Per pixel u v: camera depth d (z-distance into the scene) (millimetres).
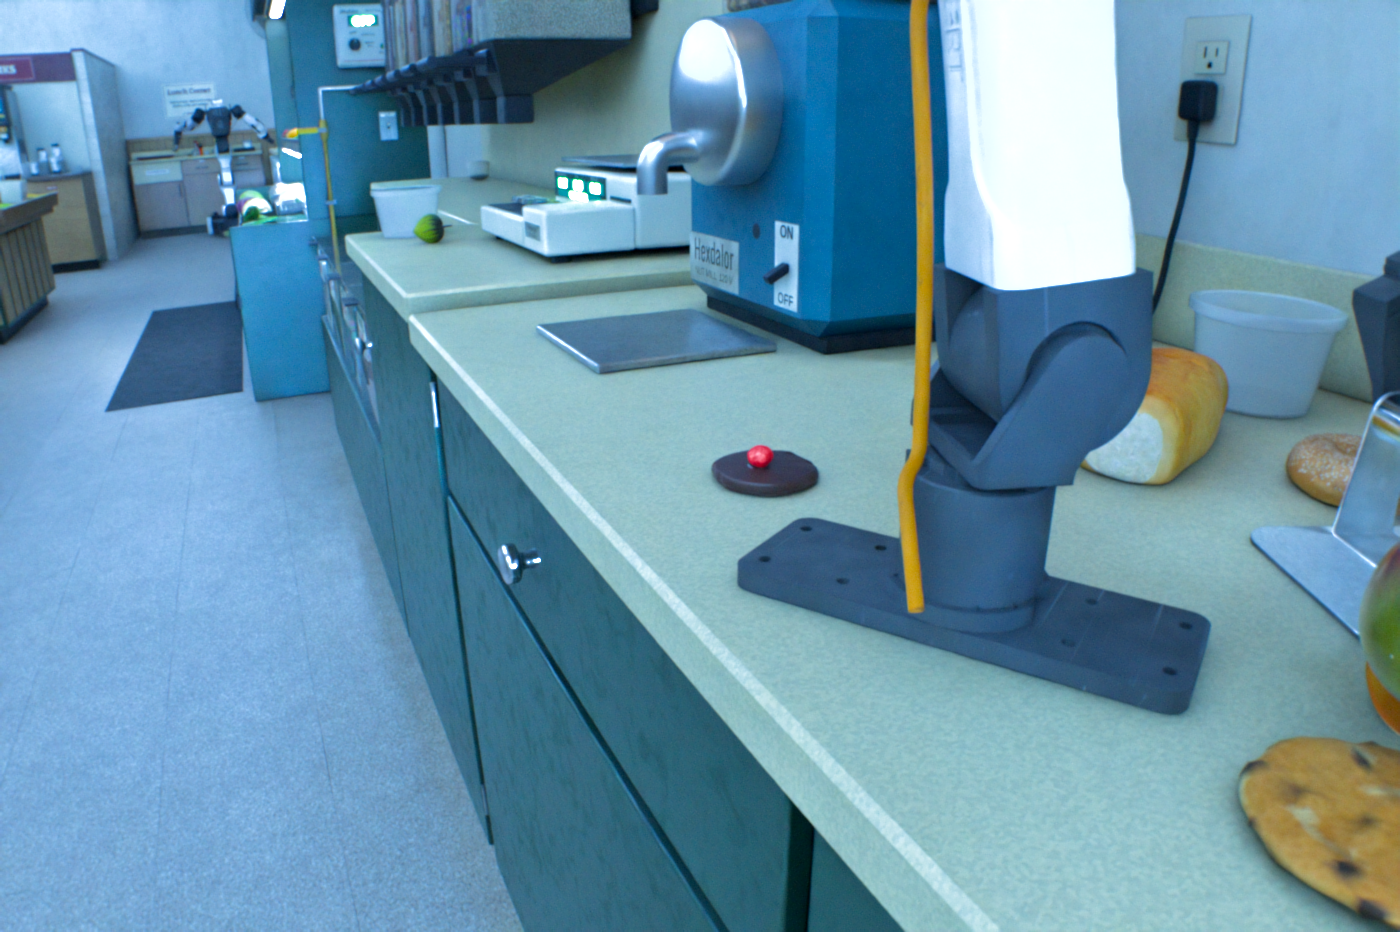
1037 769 310
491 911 1383
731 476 541
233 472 3130
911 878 278
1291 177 756
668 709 524
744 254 890
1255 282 785
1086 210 320
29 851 1456
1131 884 260
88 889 1385
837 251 790
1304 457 531
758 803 433
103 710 1840
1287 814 266
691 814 521
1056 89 307
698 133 814
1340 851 250
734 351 826
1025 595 378
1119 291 328
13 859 1437
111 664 2003
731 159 800
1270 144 767
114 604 2262
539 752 871
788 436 630
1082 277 324
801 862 423
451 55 2036
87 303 6437
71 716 1816
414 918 1366
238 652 2062
